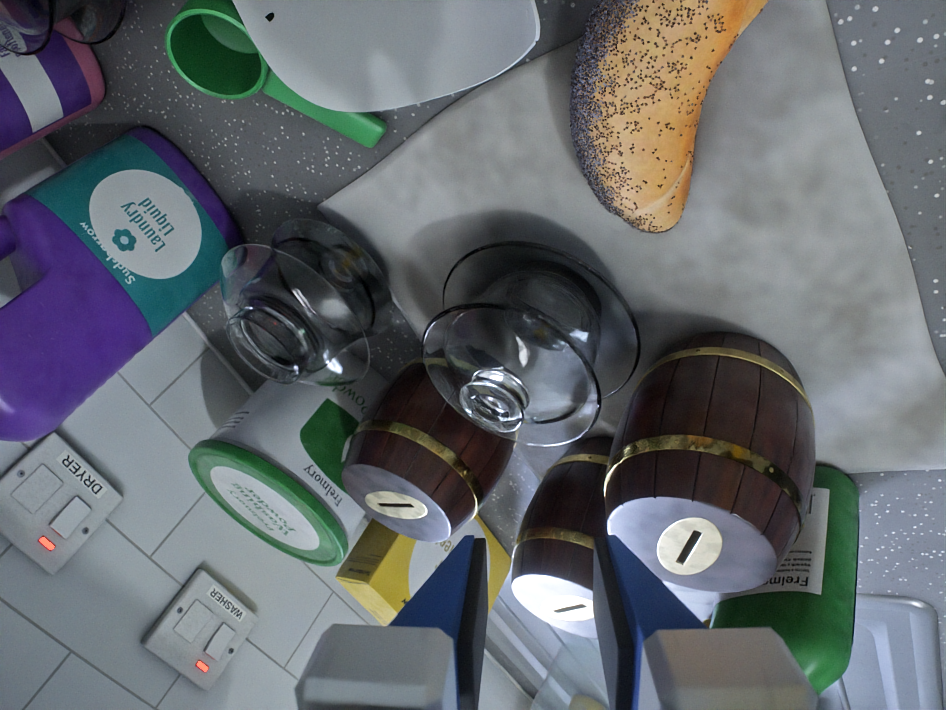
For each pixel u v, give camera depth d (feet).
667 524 0.898
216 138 1.325
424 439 1.197
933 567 1.218
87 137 1.537
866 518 1.216
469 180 1.104
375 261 1.360
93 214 1.221
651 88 0.715
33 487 1.501
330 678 0.185
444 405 1.248
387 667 0.190
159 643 1.703
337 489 1.466
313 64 0.932
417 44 0.889
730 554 0.880
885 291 0.883
